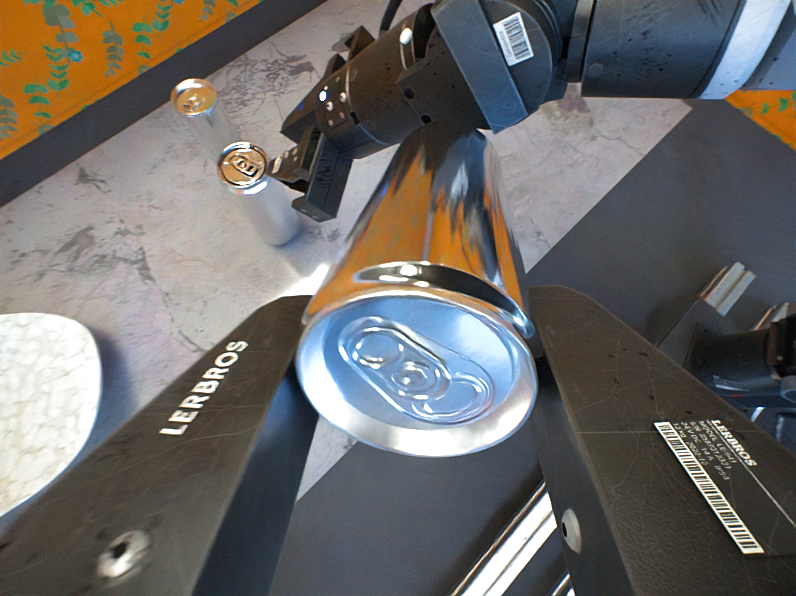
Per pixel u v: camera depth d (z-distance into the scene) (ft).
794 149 1.930
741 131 1.949
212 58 1.936
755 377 1.225
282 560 1.340
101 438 1.416
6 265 1.584
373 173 1.779
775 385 1.185
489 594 1.252
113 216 1.665
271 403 0.228
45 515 0.184
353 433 0.290
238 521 0.187
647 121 1.931
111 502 0.186
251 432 0.212
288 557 1.343
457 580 1.345
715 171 1.874
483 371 0.248
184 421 0.222
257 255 1.643
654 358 0.231
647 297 1.674
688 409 0.200
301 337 0.232
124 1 1.633
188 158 1.760
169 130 1.798
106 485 0.194
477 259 0.227
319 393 0.276
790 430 4.178
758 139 1.939
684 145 1.909
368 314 0.231
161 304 1.566
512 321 0.214
